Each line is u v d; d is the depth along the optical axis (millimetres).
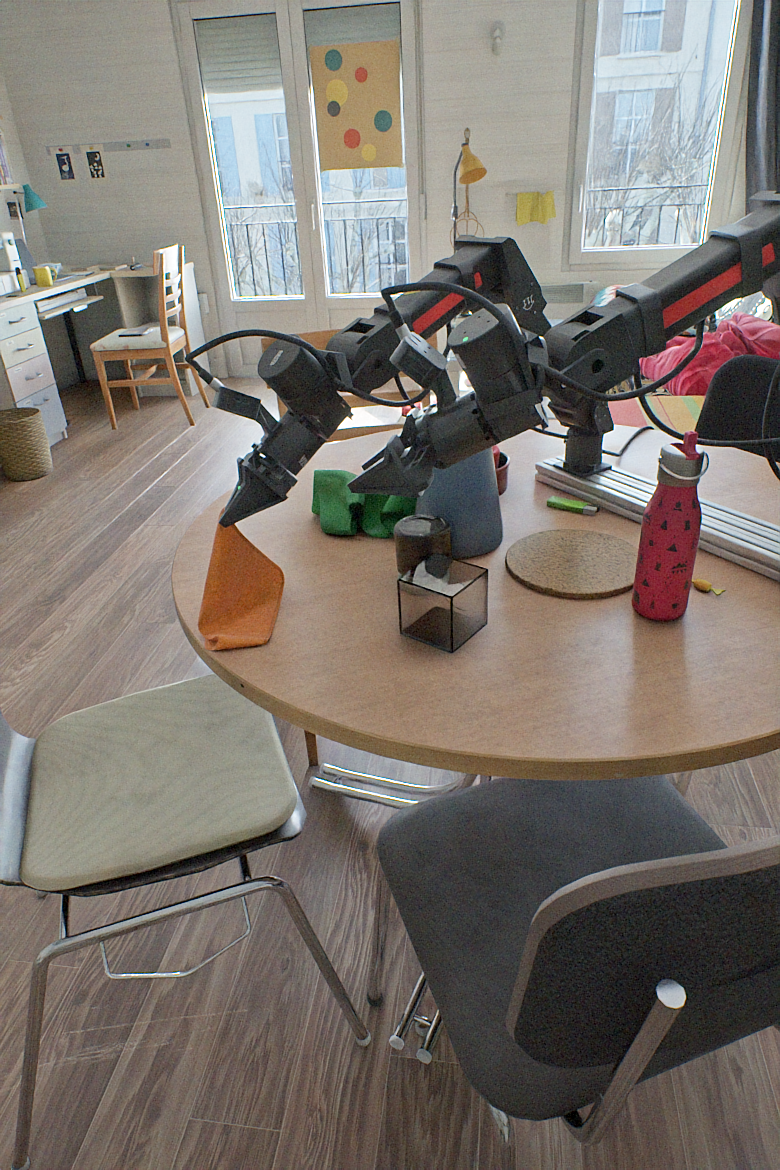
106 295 4936
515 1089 725
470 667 837
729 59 3887
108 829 1019
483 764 719
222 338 799
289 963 1331
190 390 4702
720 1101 1106
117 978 940
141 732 1192
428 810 1018
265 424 850
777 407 1564
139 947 1372
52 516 3149
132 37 4186
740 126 4020
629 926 491
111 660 2191
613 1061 658
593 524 1140
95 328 5059
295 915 1029
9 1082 1178
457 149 4236
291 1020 1242
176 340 4118
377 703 789
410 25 3984
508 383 673
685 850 943
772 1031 1189
